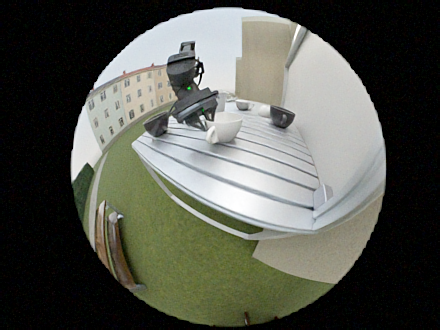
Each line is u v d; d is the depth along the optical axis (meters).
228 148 0.208
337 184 0.072
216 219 0.787
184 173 0.157
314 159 0.184
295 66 0.198
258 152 0.200
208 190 0.136
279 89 0.875
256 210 0.115
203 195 0.130
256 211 0.114
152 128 0.225
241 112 0.450
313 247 0.097
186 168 0.165
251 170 0.164
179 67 0.067
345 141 0.051
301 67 0.133
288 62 0.273
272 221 0.101
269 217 0.106
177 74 0.074
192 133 0.266
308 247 0.118
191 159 0.183
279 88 0.862
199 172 0.175
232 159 0.184
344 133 0.050
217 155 0.193
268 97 1.064
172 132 0.287
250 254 0.534
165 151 0.206
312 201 0.111
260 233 0.323
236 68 2.294
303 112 0.275
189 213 0.807
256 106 0.665
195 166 0.171
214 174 0.159
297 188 0.134
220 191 0.136
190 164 0.174
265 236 0.253
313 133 0.197
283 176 0.155
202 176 0.154
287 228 0.096
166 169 0.163
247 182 0.147
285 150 0.212
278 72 0.650
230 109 0.500
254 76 0.879
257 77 0.875
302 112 0.287
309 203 0.110
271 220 0.103
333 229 0.065
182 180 0.147
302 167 0.171
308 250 0.108
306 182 0.142
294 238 0.228
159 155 0.195
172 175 0.153
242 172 0.161
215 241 0.633
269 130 0.293
